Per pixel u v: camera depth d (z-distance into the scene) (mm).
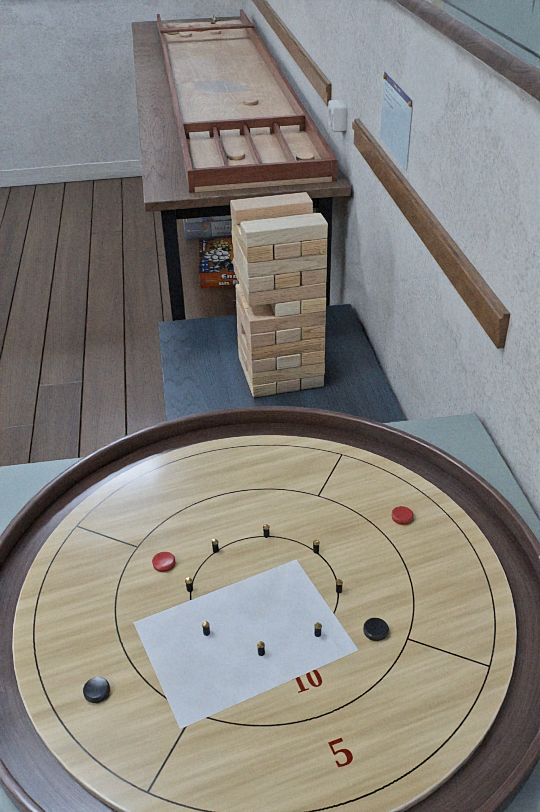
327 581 1086
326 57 2304
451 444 1344
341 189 2140
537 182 1112
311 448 1308
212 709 935
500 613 1038
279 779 866
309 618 1037
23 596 1074
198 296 2729
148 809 842
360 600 1059
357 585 1079
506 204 1220
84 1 3769
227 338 2160
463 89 1335
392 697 944
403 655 990
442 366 1598
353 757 885
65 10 3780
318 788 857
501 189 1232
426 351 1689
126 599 1067
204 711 933
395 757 884
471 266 1376
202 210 2167
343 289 2420
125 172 4286
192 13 3875
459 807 850
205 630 1011
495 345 1292
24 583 1092
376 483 1239
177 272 2255
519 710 940
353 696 946
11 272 3454
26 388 2767
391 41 1689
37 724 923
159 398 2707
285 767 877
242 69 3035
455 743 896
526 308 1192
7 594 1092
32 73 3923
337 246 2437
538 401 1186
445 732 906
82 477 1276
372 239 2023
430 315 1637
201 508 1202
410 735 904
